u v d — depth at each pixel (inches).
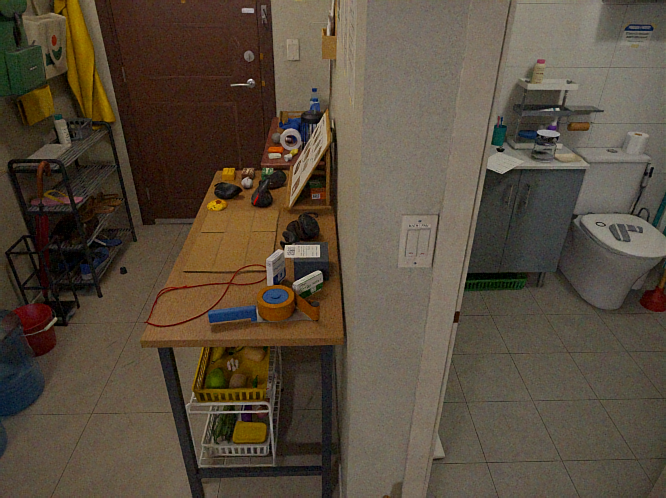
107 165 119.04
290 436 78.25
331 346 54.12
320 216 76.05
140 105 121.25
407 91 32.64
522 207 101.32
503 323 103.08
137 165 128.82
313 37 114.49
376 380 46.65
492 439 78.23
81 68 110.00
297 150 98.56
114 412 81.91
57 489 70.06
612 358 94.44
